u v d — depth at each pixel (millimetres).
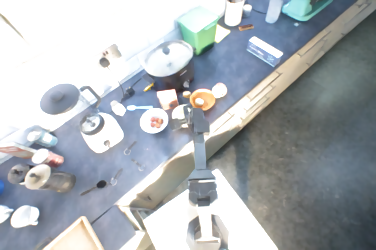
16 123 929
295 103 2039
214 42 1289
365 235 1471
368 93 2010
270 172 1739
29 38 496
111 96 1160
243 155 1836
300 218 1552
